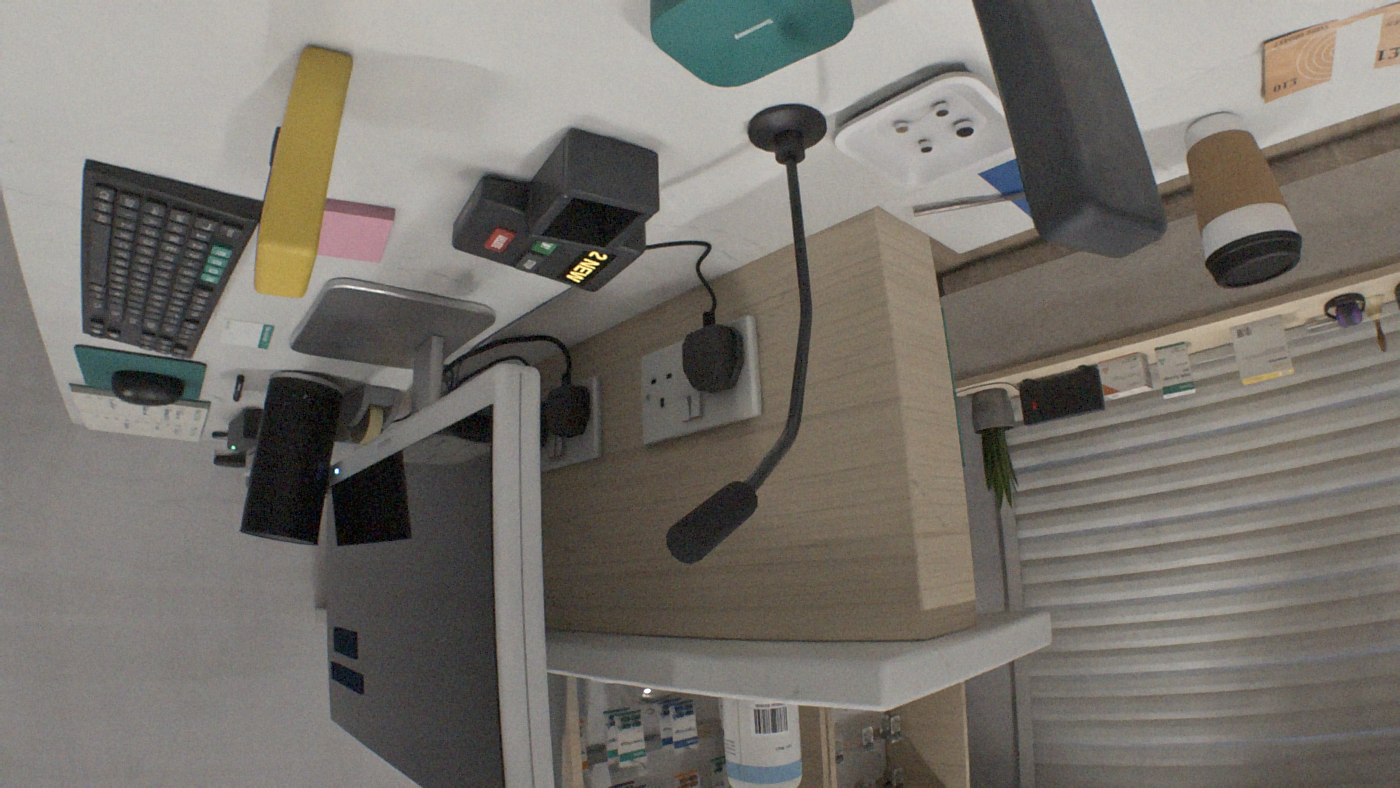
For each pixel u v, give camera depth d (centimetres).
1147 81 36.7
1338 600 167.9
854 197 50.7
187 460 112.9
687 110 39.6
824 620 50.8
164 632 102.8
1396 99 34.9
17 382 91.5
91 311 53.9
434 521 53.6
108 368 71.5
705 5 28.2
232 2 26.2
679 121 40.6
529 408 48.7
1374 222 148.7
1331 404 176.7
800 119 40.1
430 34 31.2
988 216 54.1
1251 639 185.5
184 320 57.0
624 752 149.8
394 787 125.3
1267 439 190.1
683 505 63.3
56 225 40.5
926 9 31.9
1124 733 209.3
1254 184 36.7
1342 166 158.4
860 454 50.7
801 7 28.5
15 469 88.9
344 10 28.5
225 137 35.9
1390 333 163.9
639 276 62.3
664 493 65.3
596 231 46.6
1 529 85.1
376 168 41.9
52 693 85.0
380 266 55.6
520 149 41.9
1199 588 200.0
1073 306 214.5
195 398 87.4
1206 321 180.8
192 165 37.8
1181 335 189.3
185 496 111.3
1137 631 212.7
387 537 62.7
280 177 28.1
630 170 41.5
